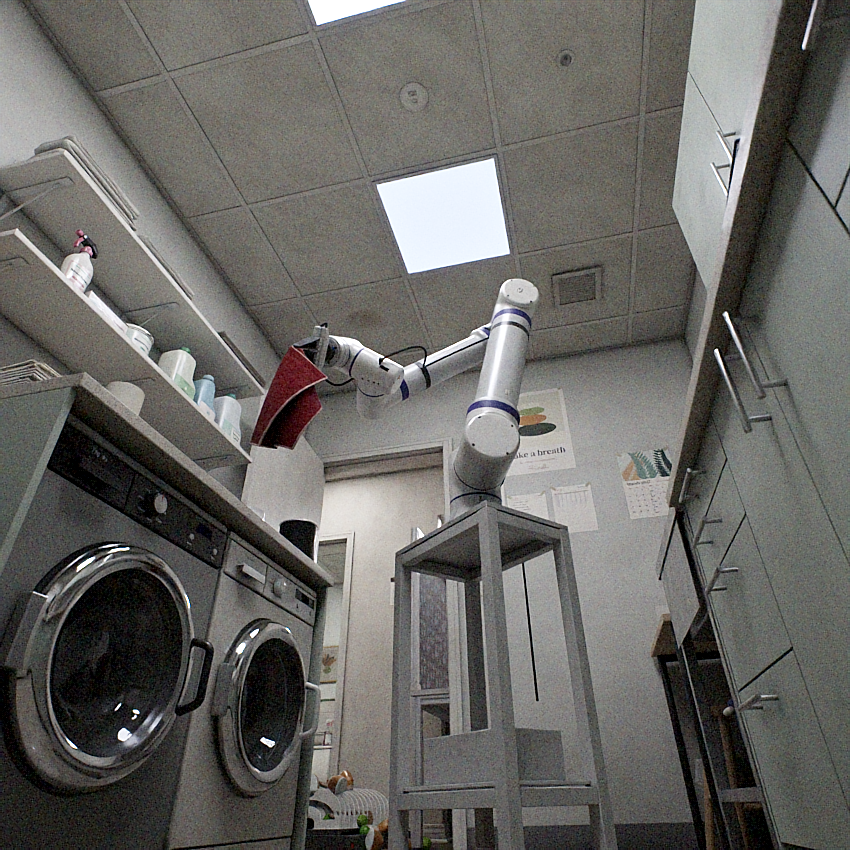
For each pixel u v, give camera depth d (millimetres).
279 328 3435
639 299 3302
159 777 1224
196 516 1472
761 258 840
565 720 2581
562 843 2343
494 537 1399
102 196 1866
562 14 2096
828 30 590
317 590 2131
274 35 2133
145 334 2040
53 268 1629
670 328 3512
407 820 1347
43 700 938
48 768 943
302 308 3302
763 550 1018
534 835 2378
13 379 1224
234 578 1608
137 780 1165
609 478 3168
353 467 3708
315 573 2017
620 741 2490
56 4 2036
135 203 2464
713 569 1386
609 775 2433
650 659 2637
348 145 2495
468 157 2549
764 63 654
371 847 2639
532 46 2183
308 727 1875
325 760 6017
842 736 809
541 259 3043
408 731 1450
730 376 947
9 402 1123
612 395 3456
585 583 2889
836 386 683
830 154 621
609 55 2215
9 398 1130
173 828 1243
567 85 2305
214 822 1376
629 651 2675
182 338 2417
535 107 2375
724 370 956
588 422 3392
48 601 988
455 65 2233
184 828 1275
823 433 732
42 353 1888
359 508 4826
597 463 3234
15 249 1561
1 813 894
